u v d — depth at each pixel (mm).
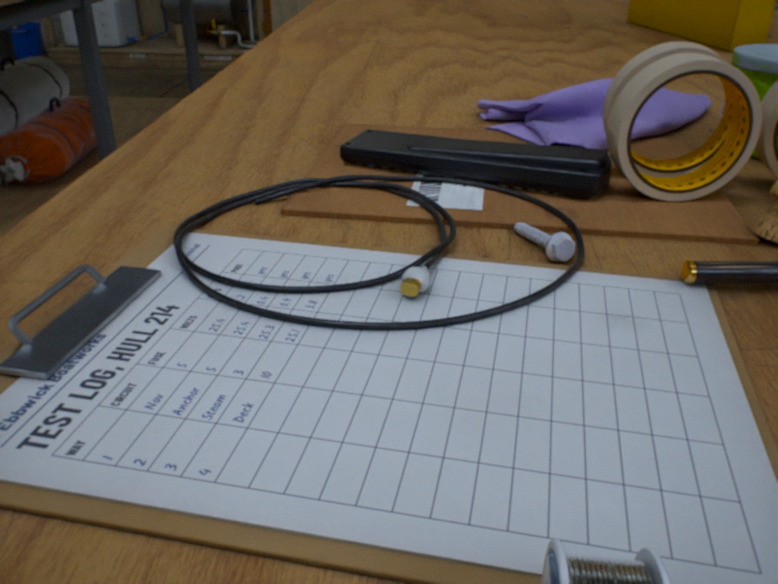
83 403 289
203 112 699
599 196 498
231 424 278
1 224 1958
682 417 284
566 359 320
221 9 4579
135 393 295
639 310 358
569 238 412
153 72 4618
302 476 253
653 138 621
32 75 2816
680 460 262
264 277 386
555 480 253
